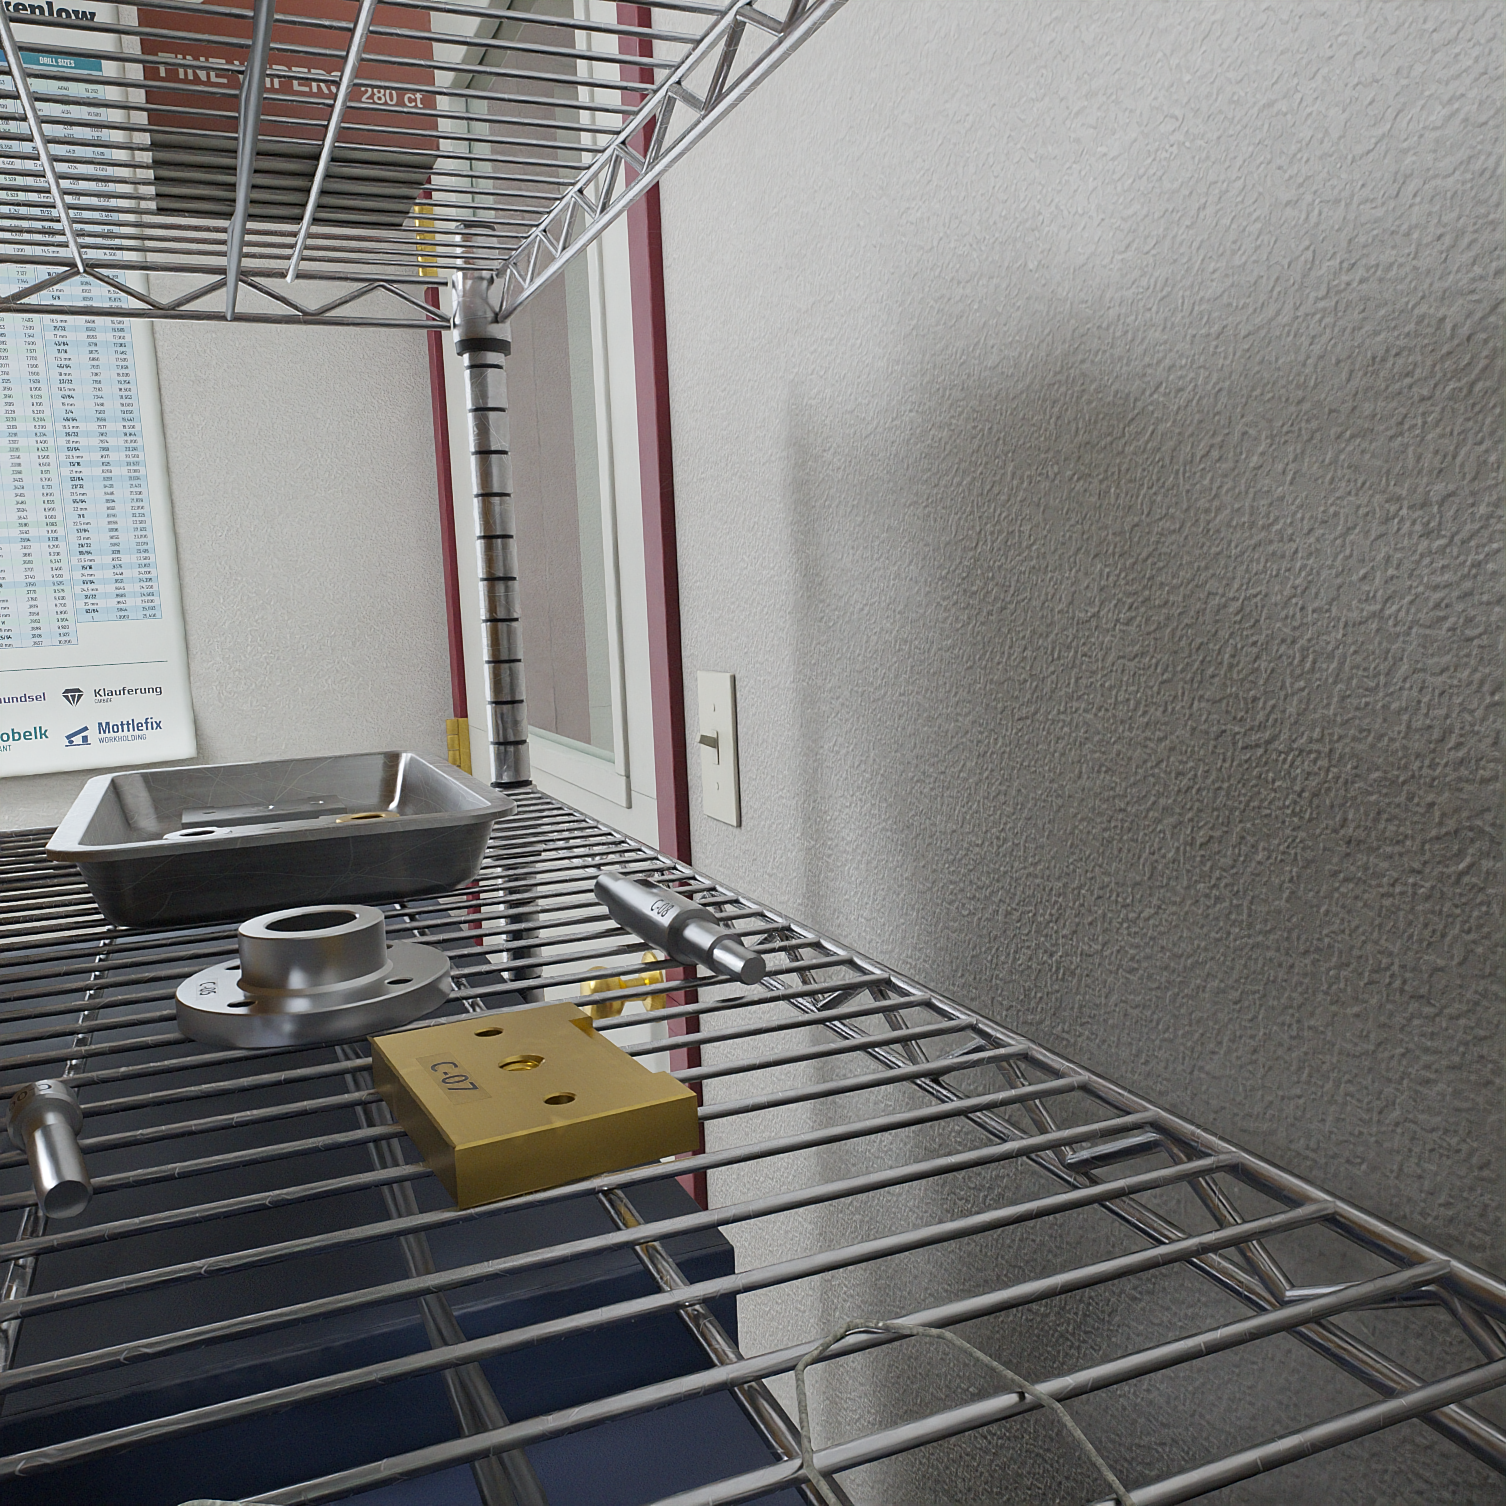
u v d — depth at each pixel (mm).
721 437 962
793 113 810
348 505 1967
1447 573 416
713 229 942
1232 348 492
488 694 835
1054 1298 656
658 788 1128
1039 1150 279
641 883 460
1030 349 607
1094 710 586
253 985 376
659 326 1047
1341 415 449
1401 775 438
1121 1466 616
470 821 516
